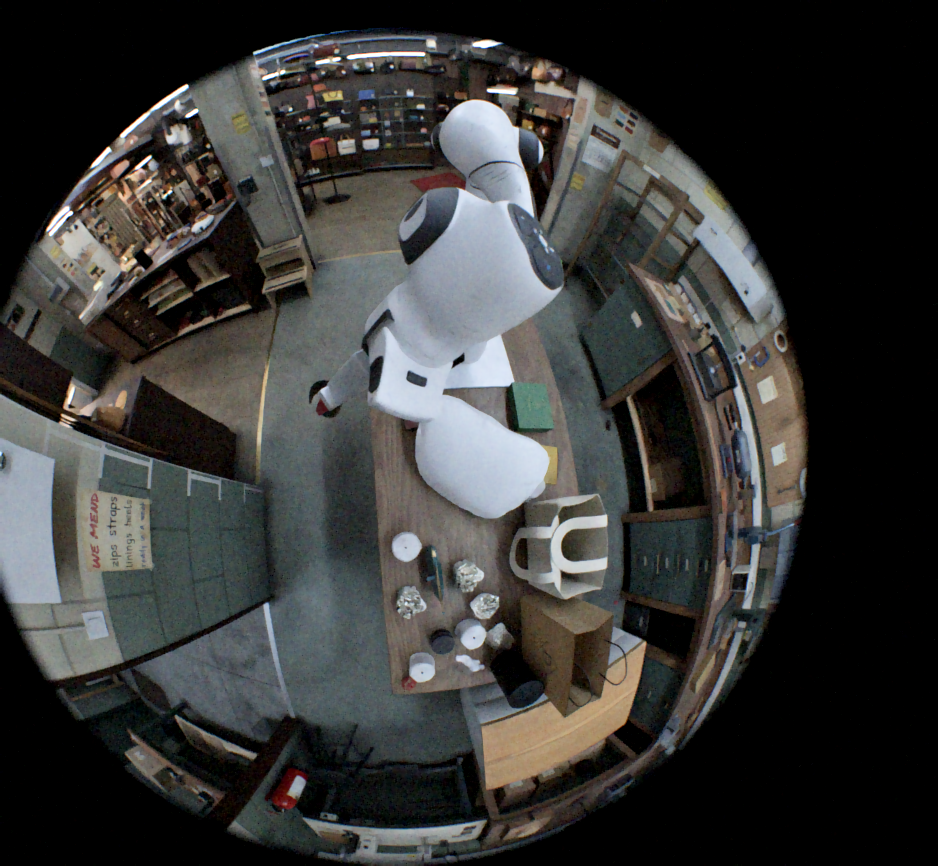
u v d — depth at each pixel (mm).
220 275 1447
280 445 1600
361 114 1560
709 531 537
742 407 457
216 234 1105
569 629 368
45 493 168
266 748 705
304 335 1799
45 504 164
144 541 568
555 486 712
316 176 2670
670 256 701
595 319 1386
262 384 1721
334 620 1325
